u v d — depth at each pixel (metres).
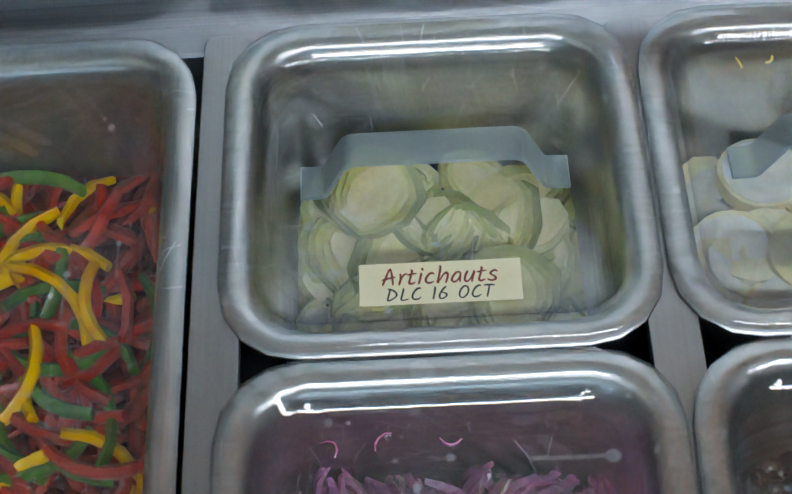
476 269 0.533
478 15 0.620
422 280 0.531
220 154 0.565
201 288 0.532
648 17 0.617
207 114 0.576
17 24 0.614
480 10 0.620
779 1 0.619
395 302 0.526
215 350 0.517
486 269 0.533
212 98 0.580
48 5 0.604
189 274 0.673
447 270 0.533
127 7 0.608
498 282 0.530
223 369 0.513
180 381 0.511
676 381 0.504
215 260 0.538
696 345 0.512
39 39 0.622
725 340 0.557
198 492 0.488
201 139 0.569
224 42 0.596
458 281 0.530
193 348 0.518
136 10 0.610
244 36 0.618
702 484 0.481
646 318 0.516
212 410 0.504
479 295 0.527
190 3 0.607
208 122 0.574
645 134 0.563
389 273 0.533
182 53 0.614
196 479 0.490
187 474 0.491
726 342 0.558
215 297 0.529
